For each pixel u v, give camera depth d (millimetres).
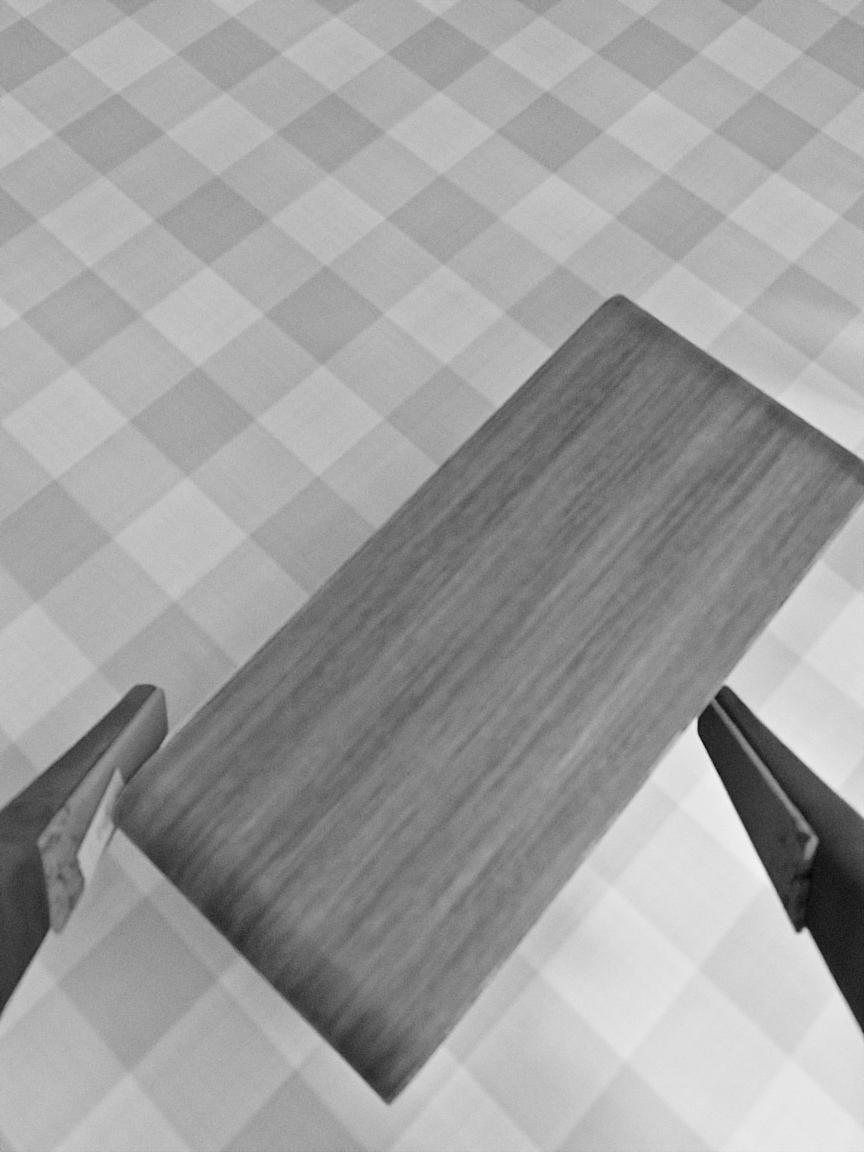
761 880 166
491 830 100
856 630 184
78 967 159
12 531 190
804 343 210
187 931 162
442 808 101
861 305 215
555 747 103
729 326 212
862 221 224
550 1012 158
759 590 111
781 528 114
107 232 220
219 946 161
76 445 198
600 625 109
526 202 225
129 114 234
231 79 239
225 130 232
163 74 239
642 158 231
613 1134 151
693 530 114
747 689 180
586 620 109
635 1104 153
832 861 88
